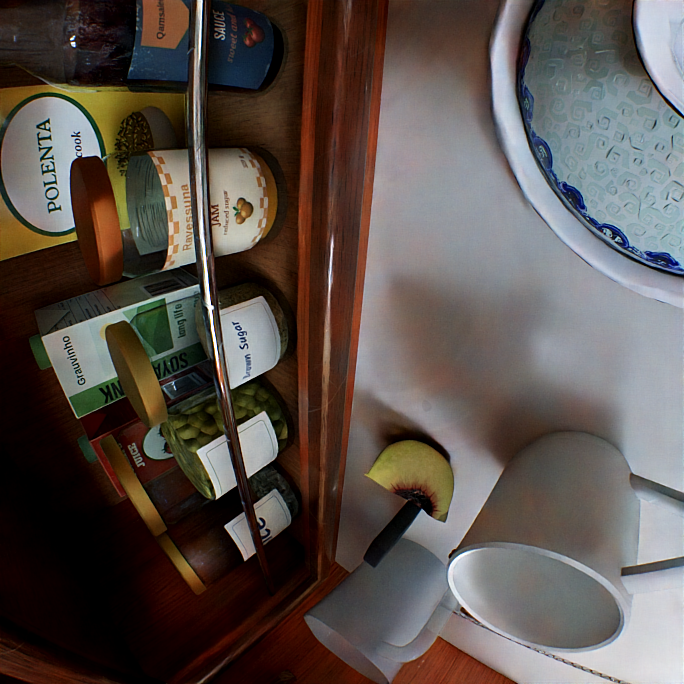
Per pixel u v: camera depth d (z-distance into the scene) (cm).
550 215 7.2
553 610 11.8
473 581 13.5
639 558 13.8
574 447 13.2
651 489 10.0
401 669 28.0
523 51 5.9
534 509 10.8
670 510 9.0
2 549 15.2
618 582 7.7
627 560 8.5
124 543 37.8
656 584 6.9
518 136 7.1
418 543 26.9
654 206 5.0
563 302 13.5
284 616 30.6
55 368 22.7
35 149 16.8
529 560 14.9
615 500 10.3
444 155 14.5
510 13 5.6
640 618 14.3
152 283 30.5
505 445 18.0
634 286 6.4
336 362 18.9
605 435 13.8
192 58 9.1
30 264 25.4
